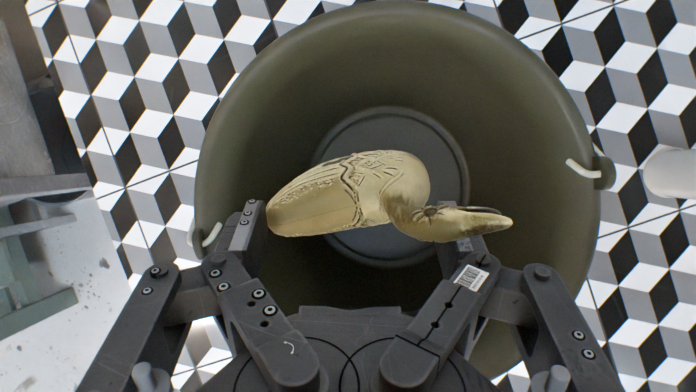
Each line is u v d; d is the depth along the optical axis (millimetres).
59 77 608
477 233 156
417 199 188
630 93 548
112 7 594
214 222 367
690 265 559
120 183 612
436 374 111
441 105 502
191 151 600
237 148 374
